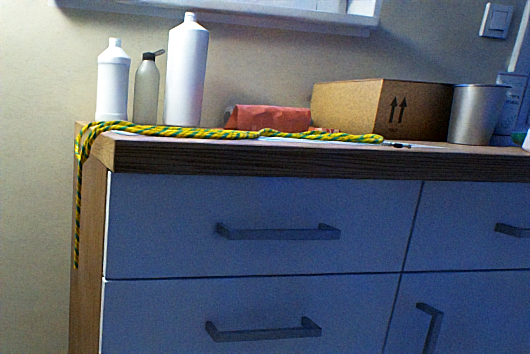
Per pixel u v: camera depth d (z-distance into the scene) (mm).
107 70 849
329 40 1029
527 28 1112
